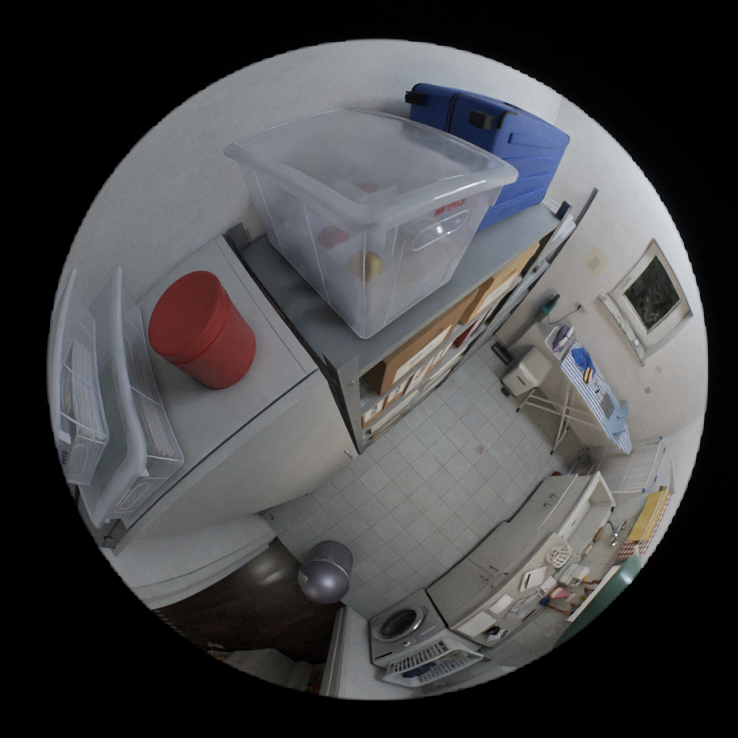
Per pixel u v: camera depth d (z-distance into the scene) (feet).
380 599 5.706
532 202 2.002
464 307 2.087
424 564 6.187
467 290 1.637
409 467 7.215
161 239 1.116
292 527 6.425
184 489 0.915
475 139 0.997
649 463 3.760
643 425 4.477
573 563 3.493
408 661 2.624
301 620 5.173
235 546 4.121
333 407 1.559
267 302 1.252
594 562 3.099
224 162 1.030
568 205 1.923
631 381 4.550
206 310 0.784
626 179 1.675
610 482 5.232
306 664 3.918
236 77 0.351
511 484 7.074
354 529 6.527
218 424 1.033
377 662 2.804
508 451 7.438
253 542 4.851
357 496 6.871
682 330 2.191
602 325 4.781
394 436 7.506
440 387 8.067
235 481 1.327
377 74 0.884
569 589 2.996
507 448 7.471
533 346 7.449
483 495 6.960
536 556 3.755
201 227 1.315
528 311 6.817
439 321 1.852
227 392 1.085
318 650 4.577
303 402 1.155
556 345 5.415
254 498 2.102
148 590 0.926
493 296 2.697
